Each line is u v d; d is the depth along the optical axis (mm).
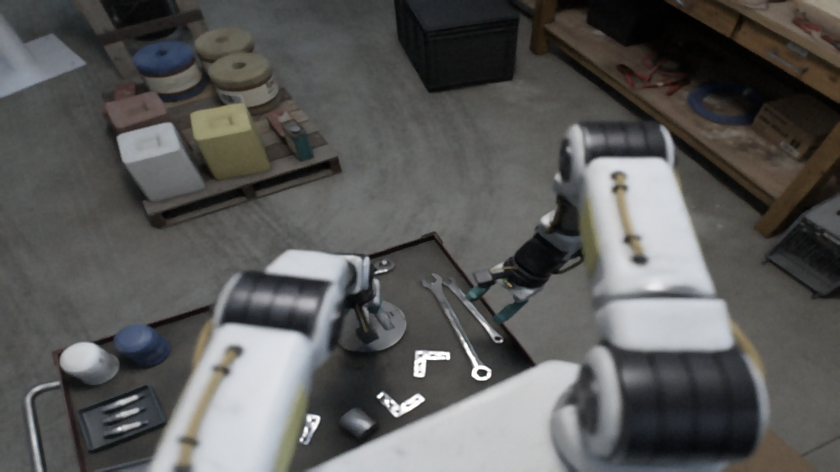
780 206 2065
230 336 445
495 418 519
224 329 449
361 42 3200
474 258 2204
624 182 497
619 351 403
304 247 2272
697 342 404
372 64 3055
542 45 2997
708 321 411
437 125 2711
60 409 1862
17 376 1946
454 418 520
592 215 497
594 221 492
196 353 460
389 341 1114
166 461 370
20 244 2341
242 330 449
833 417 1736
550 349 1943
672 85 2515
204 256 2262
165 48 2636
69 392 1078
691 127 2331
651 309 417
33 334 2056
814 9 1653
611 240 466
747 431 368
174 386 1079
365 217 2360
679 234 465
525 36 3176
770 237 2202
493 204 2377
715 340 404
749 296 2040
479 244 2246
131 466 977
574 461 461
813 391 1795
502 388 537
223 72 2484
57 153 2705
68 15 3590
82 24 3501
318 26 3332
